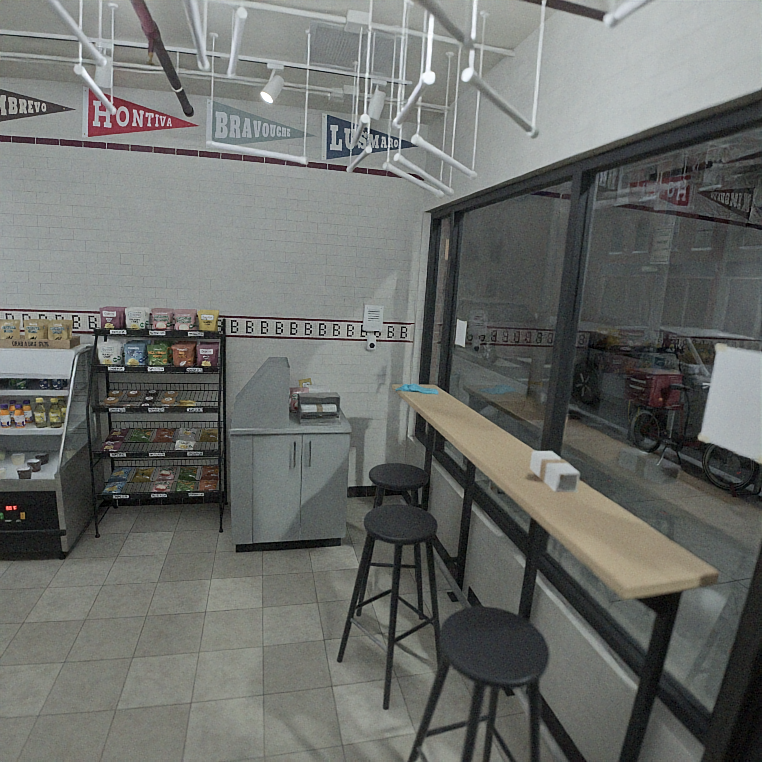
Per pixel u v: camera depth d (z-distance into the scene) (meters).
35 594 2.565
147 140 3.191
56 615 2.424
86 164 3.130
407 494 4.034
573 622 1.853
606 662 1.651
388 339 3.891
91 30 2.309
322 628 2.515
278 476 3.049
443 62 2.546
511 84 2.364
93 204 3.191
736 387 1.301
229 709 1.977
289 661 2.272
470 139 2.857
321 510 3.168
